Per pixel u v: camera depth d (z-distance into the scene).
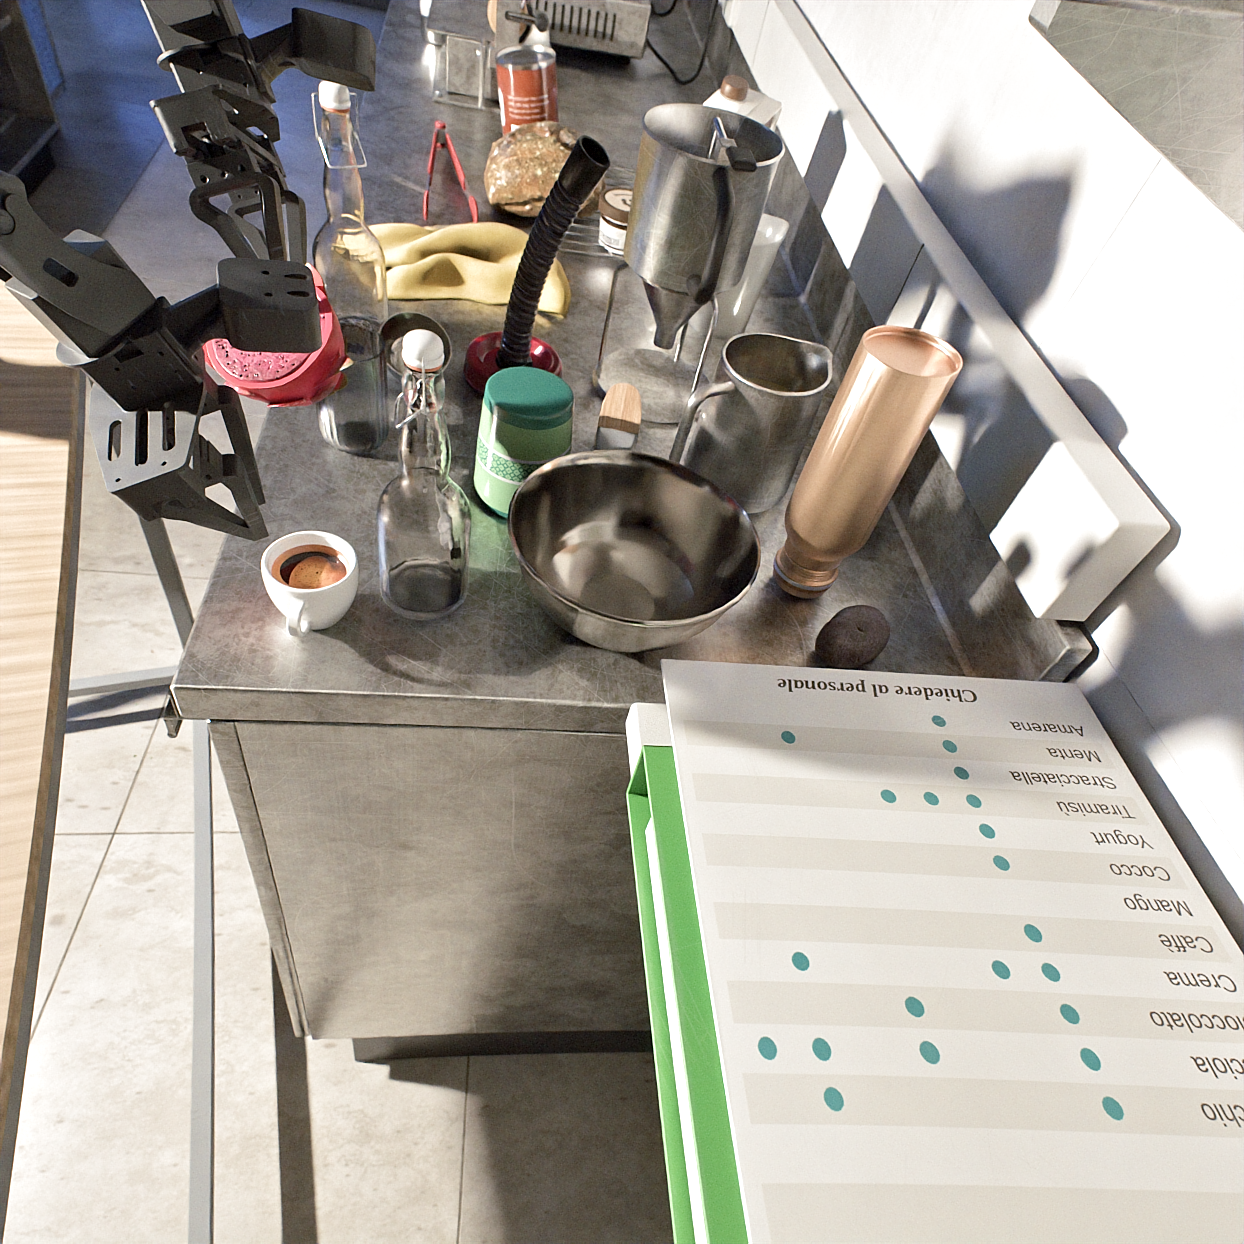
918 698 0.577
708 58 1.794
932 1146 0.396
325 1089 1.244
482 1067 1.289
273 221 0.559
